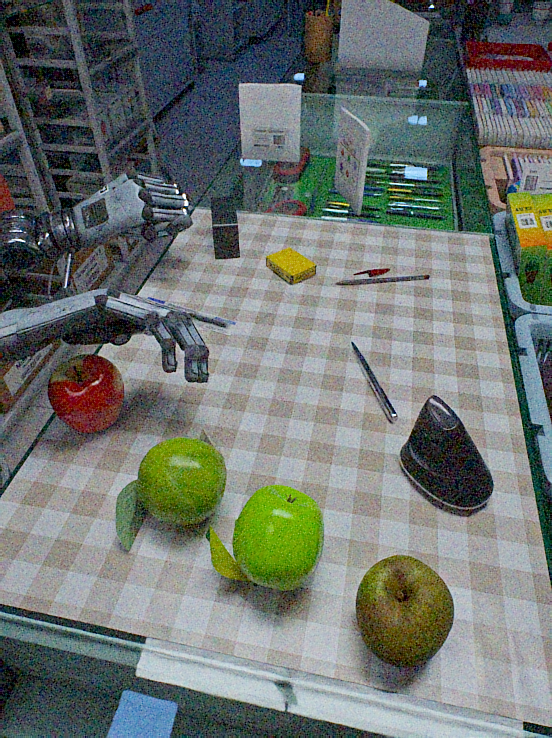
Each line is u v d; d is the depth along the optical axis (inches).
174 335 20.03
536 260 31.77
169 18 150.67
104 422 21.79
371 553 18.68
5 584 17.92
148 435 22.64
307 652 16.32
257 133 42.85
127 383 24.96
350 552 18.71
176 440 18.76
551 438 23.46
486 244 34.09
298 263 31.19
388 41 62.33
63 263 73.96
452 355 26.29
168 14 149.68
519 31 84.69
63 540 19.10
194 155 133.54
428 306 29.26
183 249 33.82
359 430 22.79
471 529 19.34
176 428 22.92
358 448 22.08
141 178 29.10
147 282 31.11
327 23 64.14
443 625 14.93
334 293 30.21
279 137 42.79
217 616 17.12
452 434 19.11
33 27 70.47
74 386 20.76
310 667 16.01
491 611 17.19
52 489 20.68
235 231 31.67
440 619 14.87
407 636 14.70
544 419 24.28
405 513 19.83
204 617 17.10
